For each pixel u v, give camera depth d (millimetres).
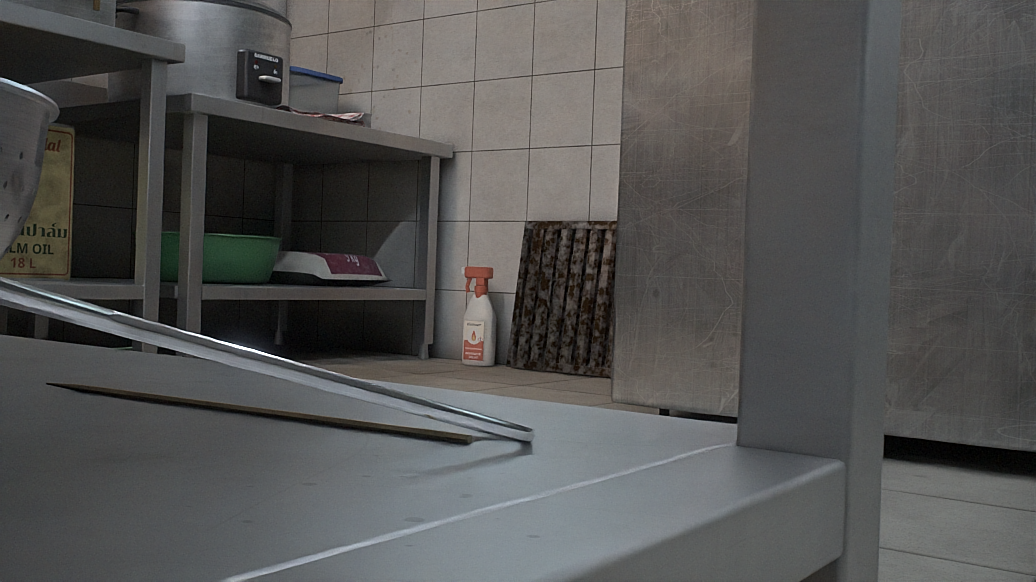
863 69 313
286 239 3298
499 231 2889
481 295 2794
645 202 1720
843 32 316
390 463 277
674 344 1686
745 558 249
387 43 3143
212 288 2323
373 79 3175
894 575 908
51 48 2114
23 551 182
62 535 193
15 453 272
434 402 286
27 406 358
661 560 213
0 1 1881
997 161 1408
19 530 196
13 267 2145
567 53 2766
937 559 967
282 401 396
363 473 263
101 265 2891
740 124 1625
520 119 2852
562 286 2703
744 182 1619
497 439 324
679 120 1686
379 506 227
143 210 2185
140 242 2190
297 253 2890
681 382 1678
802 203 323
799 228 323
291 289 2515
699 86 1666
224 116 2302
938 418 1448
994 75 1412
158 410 360
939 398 1447
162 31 2432
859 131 314
